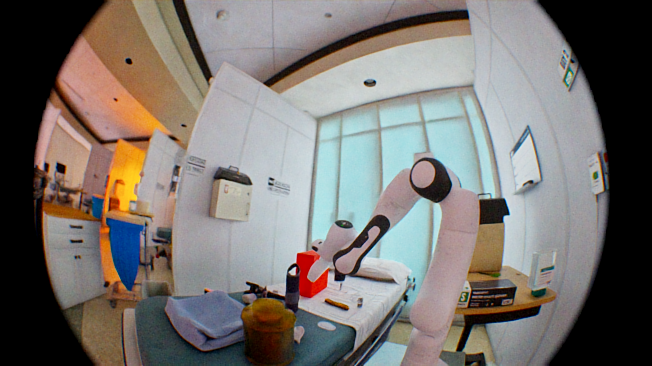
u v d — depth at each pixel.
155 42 0.941
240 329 0.426
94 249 0.614
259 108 1.978
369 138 2.284
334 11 1.354
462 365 0.266
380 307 0.796
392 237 1.867
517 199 0.823
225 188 1.453
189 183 1.328
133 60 0.976
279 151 2.229
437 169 0.366
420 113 1.903
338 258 0.582
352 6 1.254
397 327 1.406
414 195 0.493
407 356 0.314
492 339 0.623
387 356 0.461
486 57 0.764
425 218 1.693
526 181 0.654
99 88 1.289
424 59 1.382
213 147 1.529
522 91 0.469
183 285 1.143
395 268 1.328
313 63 2.025
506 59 0.486
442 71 1.457
